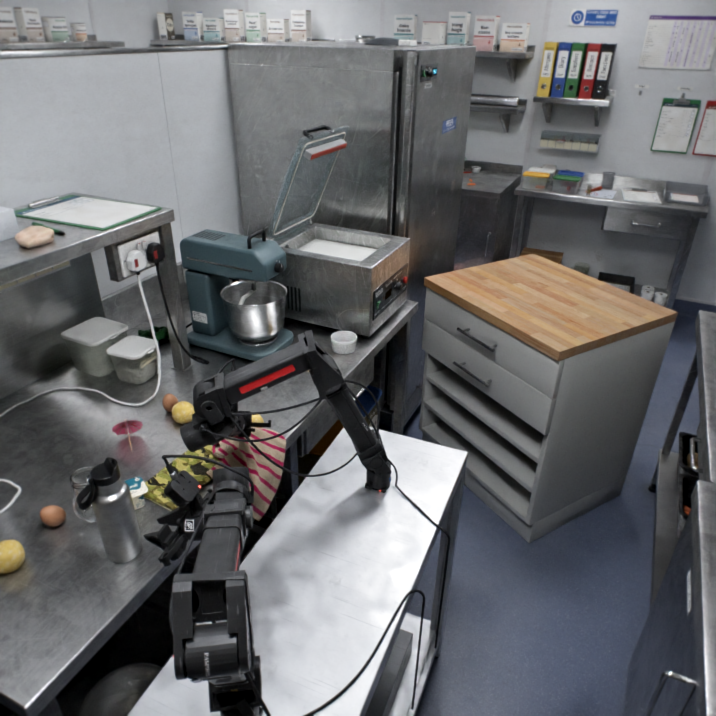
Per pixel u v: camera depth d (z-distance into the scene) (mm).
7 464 1467
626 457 2590
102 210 1613
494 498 2598
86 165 1842
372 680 1038
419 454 1587
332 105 2196
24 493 1378
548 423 2133
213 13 4996
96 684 1577
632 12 3784
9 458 1487
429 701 1883
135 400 1724
